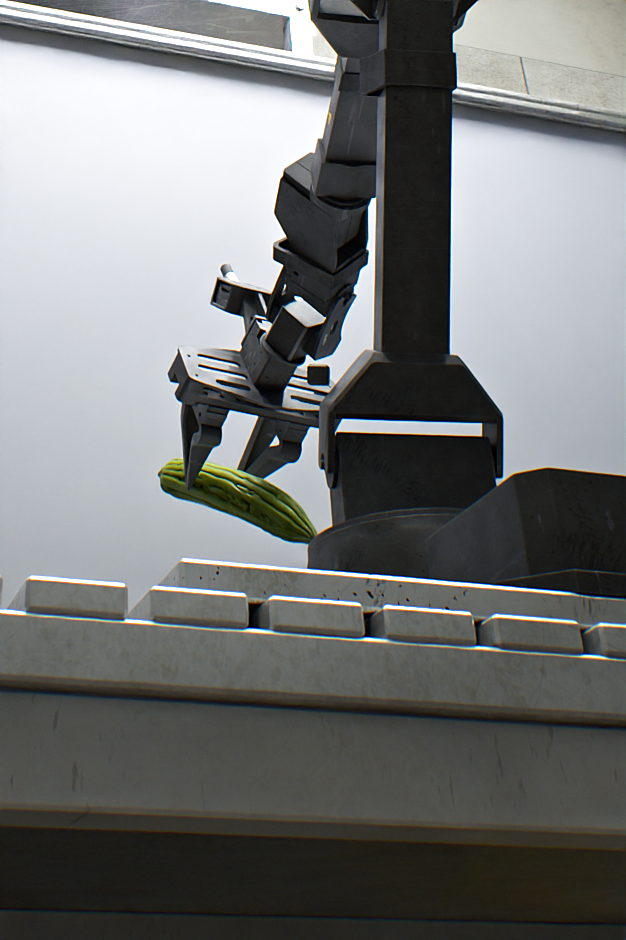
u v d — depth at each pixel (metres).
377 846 0.742
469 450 0.759
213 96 1.535
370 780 0.465
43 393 1.261
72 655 0.452
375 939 1.025
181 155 1.472
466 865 0.805
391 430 1.343
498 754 0.483
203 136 1.497
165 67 1.541
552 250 1.542
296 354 1.067
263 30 1.787
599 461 1.390
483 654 0.493
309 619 0.482
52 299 1.323
